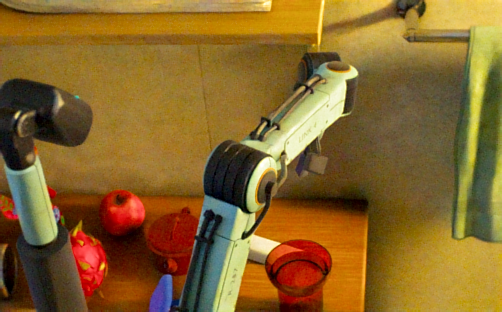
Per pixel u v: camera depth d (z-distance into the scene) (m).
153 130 1.709
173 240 1.626
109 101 1.682
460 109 1.502
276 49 1.583
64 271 1.063
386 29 1.539
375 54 1.569
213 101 1.658
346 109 1.302
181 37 1.304
